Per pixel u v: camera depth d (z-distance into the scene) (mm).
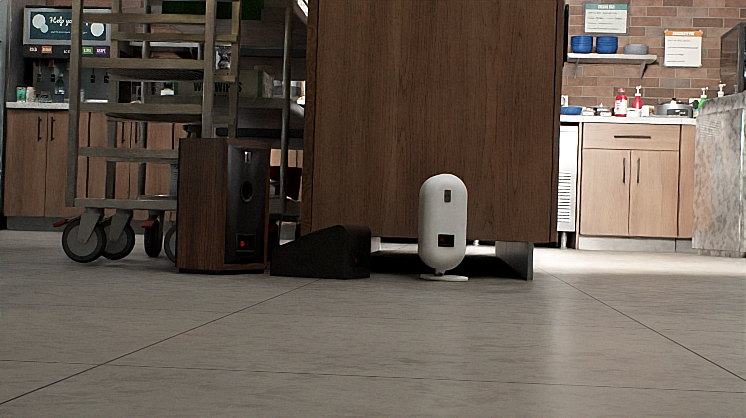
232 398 838
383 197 2892
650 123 7297
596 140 7342
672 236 7295
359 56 2901
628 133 7325
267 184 2764
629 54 7877
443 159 2881
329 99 2907
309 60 2908
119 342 1180
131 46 8119
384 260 4001
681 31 8015
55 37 7819
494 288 2432
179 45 8051
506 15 2871
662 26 8050
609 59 7874
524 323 1573
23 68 8015
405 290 2255
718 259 5808
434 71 2885
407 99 2890
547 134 2860
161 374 953
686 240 7347
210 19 2971
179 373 962
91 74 8001
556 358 1163
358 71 2901
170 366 1005
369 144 2897
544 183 2859
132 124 7597
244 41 4252
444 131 2881
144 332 1289
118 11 3335
